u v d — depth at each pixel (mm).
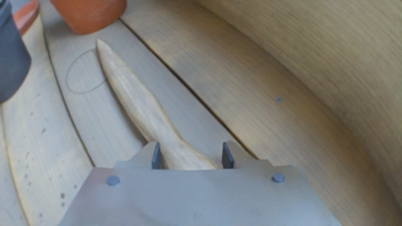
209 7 241
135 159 122
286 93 195
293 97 193
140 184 85
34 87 212
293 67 196
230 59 212
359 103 145
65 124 188
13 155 173
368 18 93
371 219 136
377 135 140
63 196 157
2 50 152
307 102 190
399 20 69
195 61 212
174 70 209
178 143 150
